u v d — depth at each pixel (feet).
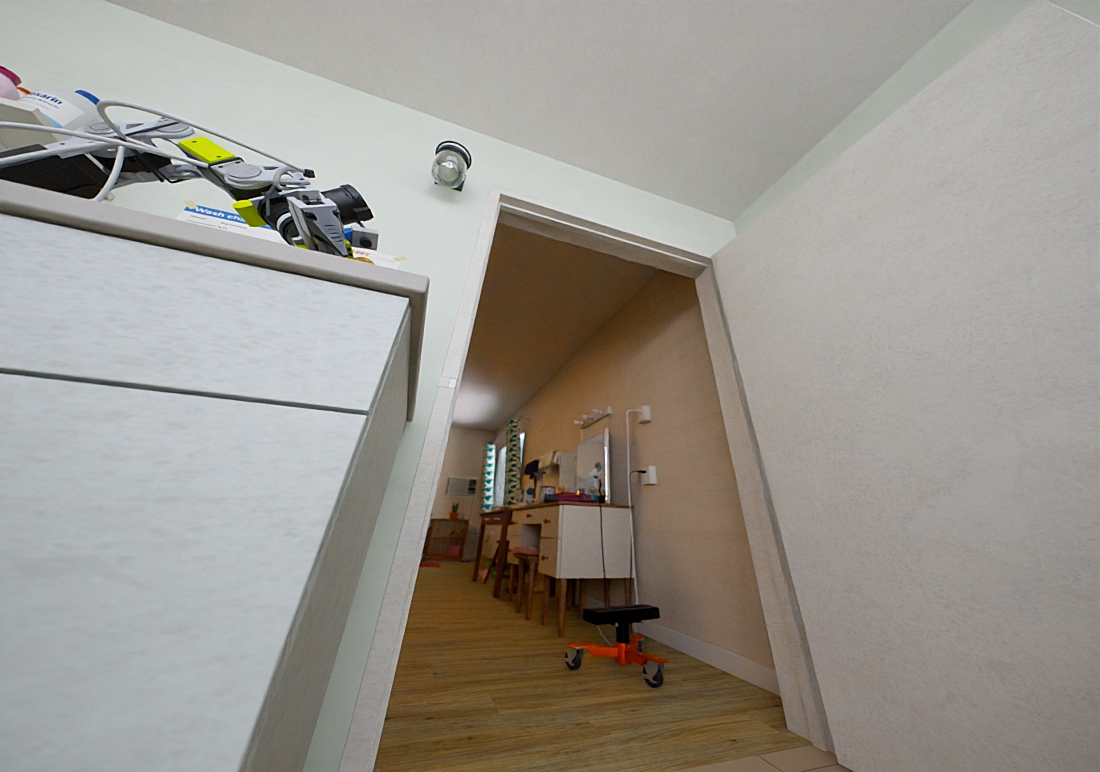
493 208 4.336
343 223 1.835
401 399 1.857
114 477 0.777
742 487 4.081
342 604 1.595
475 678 3.899
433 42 4.094
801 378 3.623
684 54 4.123
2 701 0.599
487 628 5.869
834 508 3.050
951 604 2.315
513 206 4.706
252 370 0.970
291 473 0.887
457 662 4.344
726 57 4.136
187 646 0.696
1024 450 2.221
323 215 1.401
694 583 5.137
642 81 4.382
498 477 19.355
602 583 7.327
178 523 0.775
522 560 7.526
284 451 0.904
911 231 3.105
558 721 3.077
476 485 20.252
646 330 8.162
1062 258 2.297
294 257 1.127
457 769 2.422
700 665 4.523
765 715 3.304
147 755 0.621
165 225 1.039
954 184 2.921
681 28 3.912
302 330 1.067
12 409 0.775
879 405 2.964
